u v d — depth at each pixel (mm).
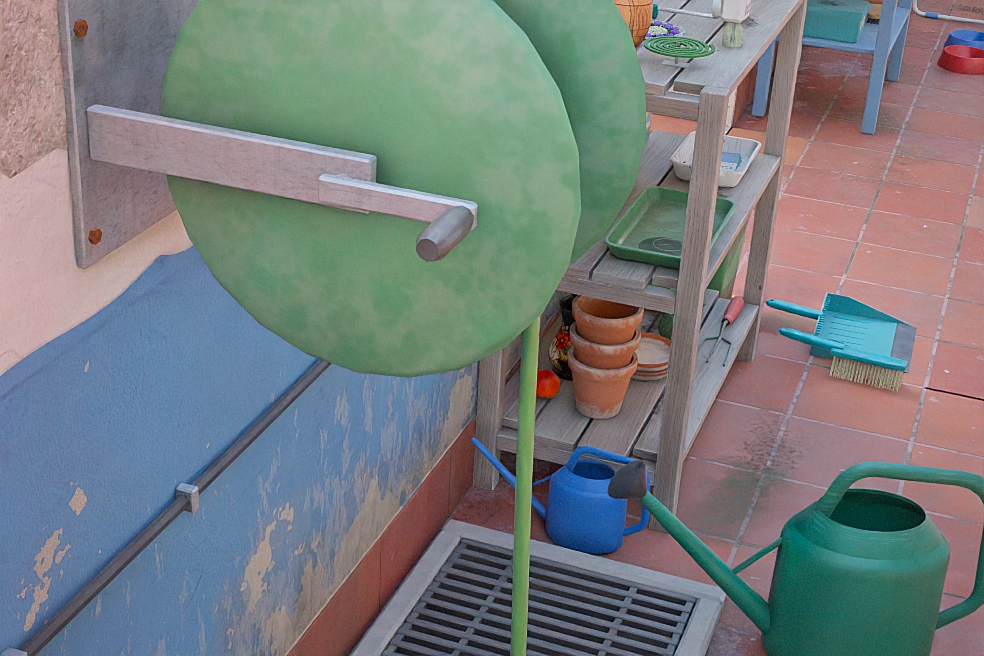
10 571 1441
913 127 4852
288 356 1944
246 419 1864
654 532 2729
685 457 2728
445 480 2670
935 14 6074
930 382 3301
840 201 4238
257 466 1922
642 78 1448
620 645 2400
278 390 1936
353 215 1363
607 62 1448
